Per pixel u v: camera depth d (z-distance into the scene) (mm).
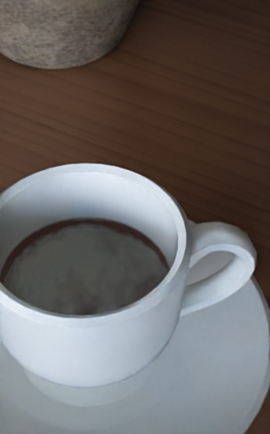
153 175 380
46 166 384
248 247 288
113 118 403
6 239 293
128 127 399
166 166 383
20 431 290
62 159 387
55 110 407
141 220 300
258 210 367
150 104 409
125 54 431
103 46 418
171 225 284
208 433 284
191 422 289
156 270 305
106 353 267
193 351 310
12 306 260
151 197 290
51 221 305
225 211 367
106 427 294
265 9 452
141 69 424
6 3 382
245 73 421
